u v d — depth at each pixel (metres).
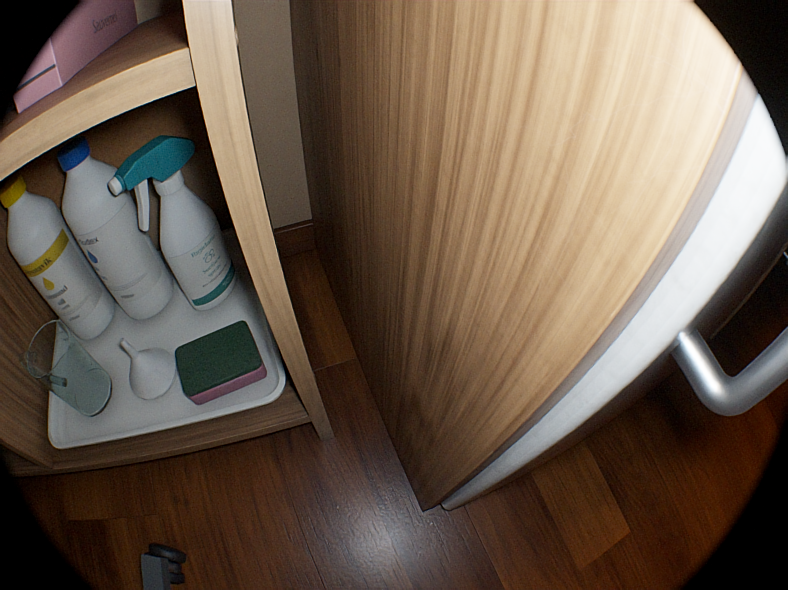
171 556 0.296
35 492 0.322
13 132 0.085
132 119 0.354
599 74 0.056
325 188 0.399
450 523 0.385
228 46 0.110
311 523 0.382
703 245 0.060
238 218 0.173
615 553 0.333
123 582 0.280
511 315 0.119
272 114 0.456
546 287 0.097
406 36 0.125
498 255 0.117
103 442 0.329
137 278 0.389
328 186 0.378
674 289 0.072
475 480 0.245
